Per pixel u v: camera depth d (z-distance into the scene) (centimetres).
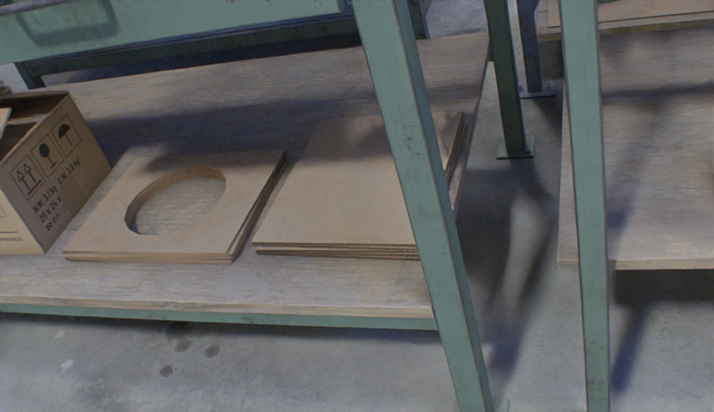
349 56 142.1
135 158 130.4
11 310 109.3
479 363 88.5
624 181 82.4
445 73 126.2
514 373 103.8
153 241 102.8
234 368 118.9
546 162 142.6
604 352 77.9
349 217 94.5
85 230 110.1
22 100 122.5
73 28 65.8
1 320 146.3
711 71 96.2
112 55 199.0
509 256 123.8
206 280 96.2
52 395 124.3
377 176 100.5
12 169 106.0
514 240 126.8
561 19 53.9
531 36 154.8
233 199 106.3
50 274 107.0
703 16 142.8
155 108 146.2
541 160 143.6
